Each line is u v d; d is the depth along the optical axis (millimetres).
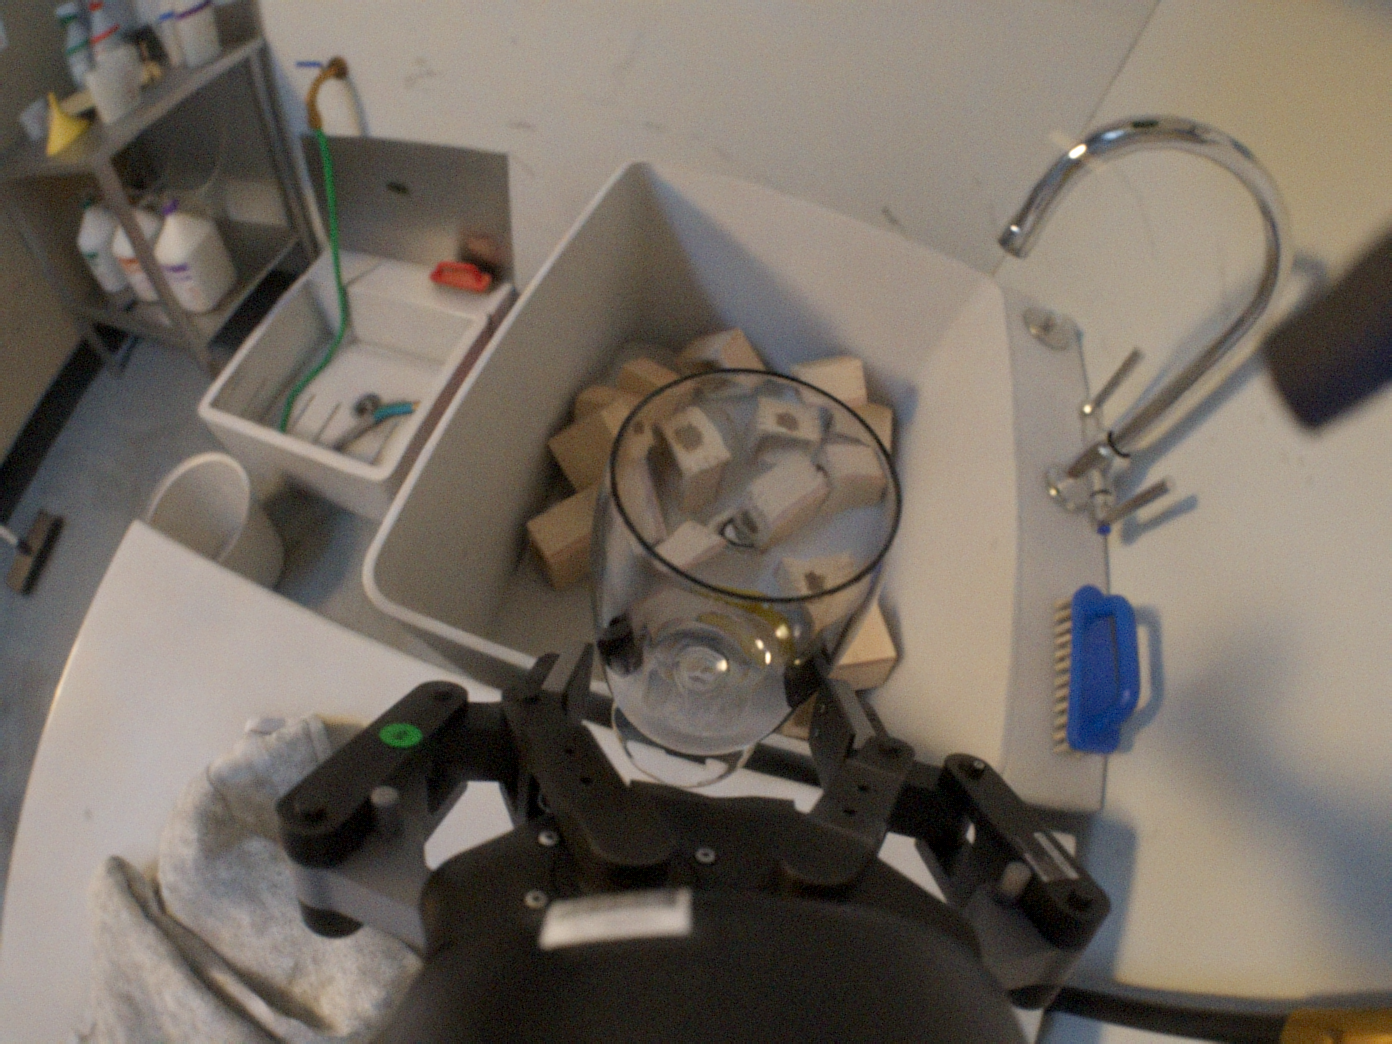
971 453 633
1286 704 261
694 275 790
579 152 1016
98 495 1151
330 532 1269
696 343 841
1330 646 237
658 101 892
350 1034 168
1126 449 449
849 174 936
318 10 736
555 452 709
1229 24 339
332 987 186
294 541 1240
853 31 704
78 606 1016
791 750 388
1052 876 85
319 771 83
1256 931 208
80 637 244
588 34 791
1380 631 200
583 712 166
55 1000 134
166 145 1030
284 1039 153
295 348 1343
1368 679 200
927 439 775
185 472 1006
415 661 294
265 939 188
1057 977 75
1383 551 208
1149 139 237
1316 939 164
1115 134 247
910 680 598
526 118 961
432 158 1064
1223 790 289
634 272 801
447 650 444
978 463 609
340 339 1408
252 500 1034
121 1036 114
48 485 1113
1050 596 477
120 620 257
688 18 743
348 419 1371
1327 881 177
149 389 1321
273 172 1076
